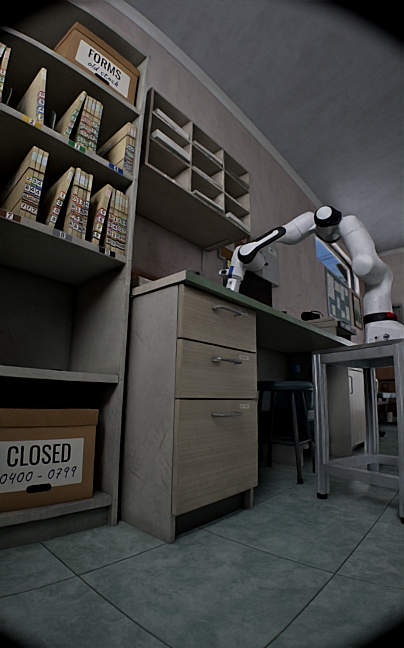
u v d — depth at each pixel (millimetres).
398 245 4717
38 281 1168
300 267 3124
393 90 2158
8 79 975
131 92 1194
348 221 1350
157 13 1728
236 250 1658
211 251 1999
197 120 2113
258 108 2487
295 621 475
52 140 906
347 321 4084
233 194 1871
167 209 1551
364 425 2370
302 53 1969
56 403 1165
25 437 772
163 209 1551
